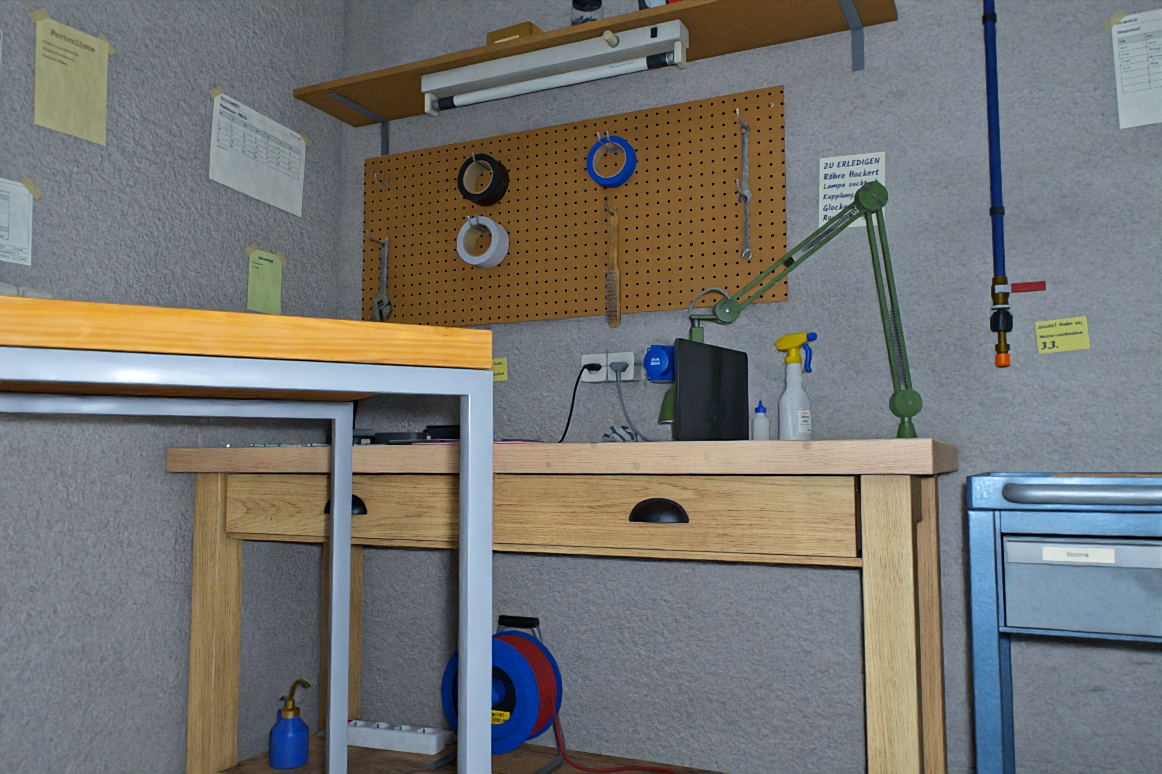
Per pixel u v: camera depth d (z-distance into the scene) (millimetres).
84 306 671
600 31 1922
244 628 2121
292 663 2254
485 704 794
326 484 1799
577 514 1563
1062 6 1748
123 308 683
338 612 1209
